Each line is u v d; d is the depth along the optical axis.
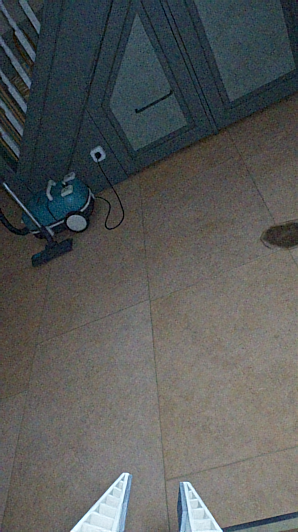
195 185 2.124
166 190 2.229
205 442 1.170
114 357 1.565
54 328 1.866
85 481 1.266
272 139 2.075
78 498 1.238
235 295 1.490
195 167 2.249
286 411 1.121
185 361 1.395
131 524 1.112
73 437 1.401
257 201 1.796
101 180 2.551
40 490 1.320
